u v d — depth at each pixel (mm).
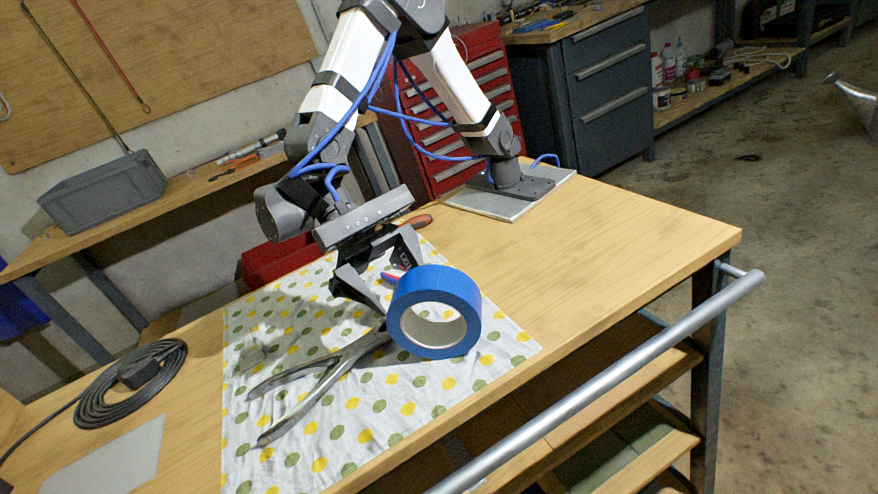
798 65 2785
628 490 797
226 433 555
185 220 2163
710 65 2840
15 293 1866
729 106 2788
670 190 2202
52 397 757
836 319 1343
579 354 784
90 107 1831
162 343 785
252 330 671
